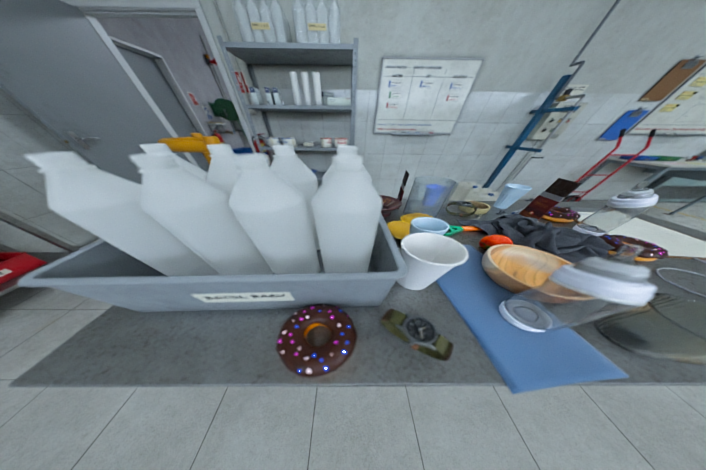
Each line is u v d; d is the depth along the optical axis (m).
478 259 0.363
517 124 1.910
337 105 1.526
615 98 1.733
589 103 1.764
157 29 2.207
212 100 3.118
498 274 0.277
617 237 0.390
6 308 1.052
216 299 0.218
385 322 0.233
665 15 1.335
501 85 1.654
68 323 0.977
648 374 0.197
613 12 1.323
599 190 2.591
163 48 2.281
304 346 0.192
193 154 2.859
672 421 0.672
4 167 1.228
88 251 0.207
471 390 0.745
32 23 1.132
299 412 0.683
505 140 2.040
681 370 0.201
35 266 1.105
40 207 1.374
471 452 0.603
